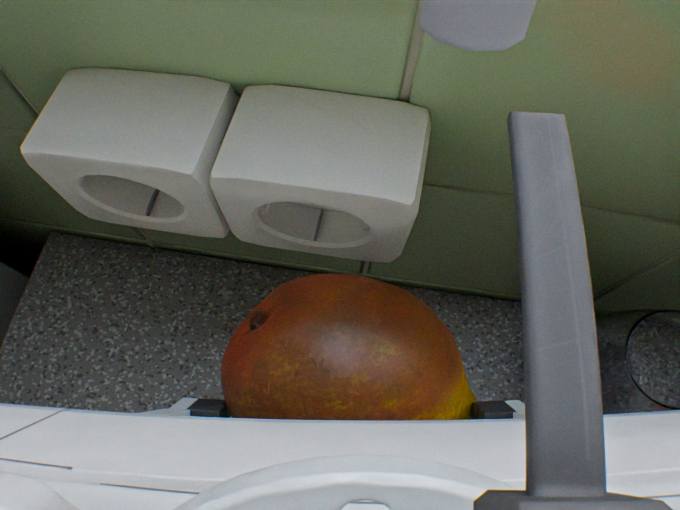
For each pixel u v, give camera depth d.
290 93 0.174
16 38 0.167
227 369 0.146
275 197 0.168
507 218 0.250
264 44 0.157
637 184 0.201
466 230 0.272
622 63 0.140
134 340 0.353
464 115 0.178
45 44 0.169
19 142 0.248
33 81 0.192
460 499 0.053
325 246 0.207
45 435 0.093
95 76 0.176
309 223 0.210
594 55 0.139
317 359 0.132
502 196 0.232
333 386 0.130
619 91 0.151
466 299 0.375
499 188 0.223
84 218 0.348
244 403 0.139
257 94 0.174
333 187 0.159
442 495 0.053
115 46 0.166
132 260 0.379
